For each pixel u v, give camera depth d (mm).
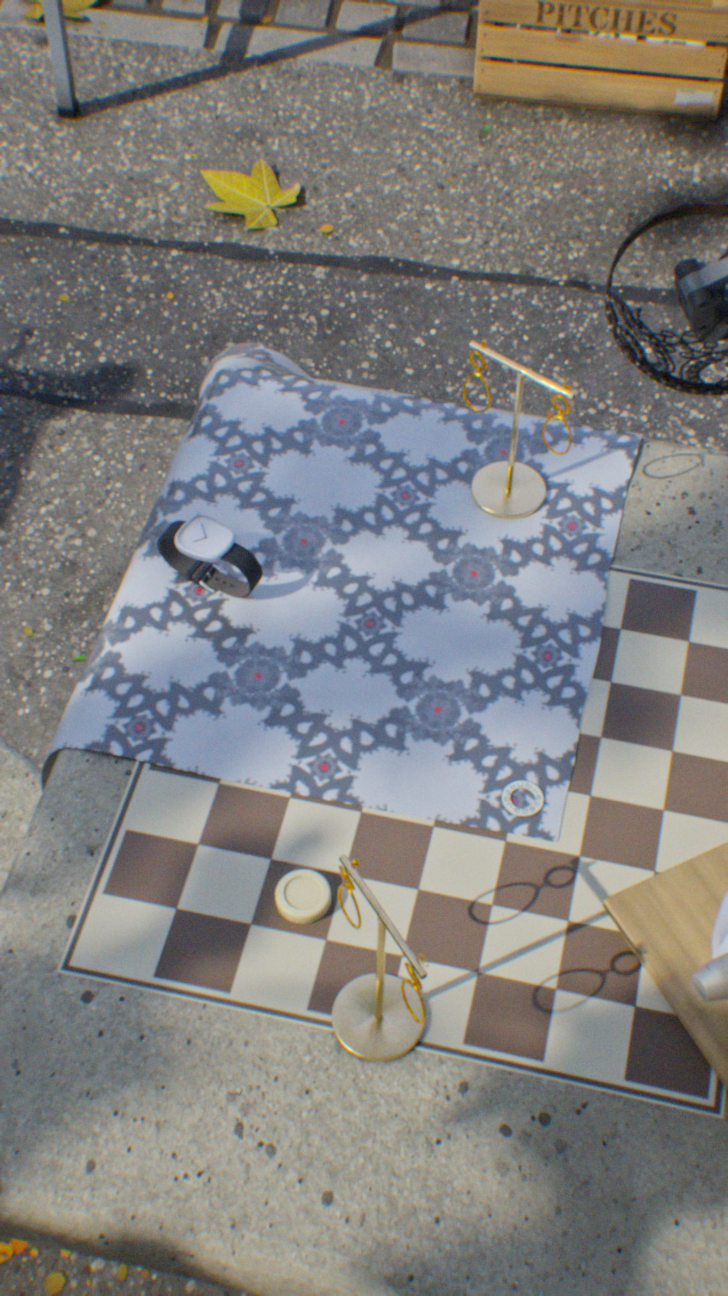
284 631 1294
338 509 1369
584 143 2871
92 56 2997
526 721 1247
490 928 1146
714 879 1161
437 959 1132
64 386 2511
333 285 2652
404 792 1209
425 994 1117
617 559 1343
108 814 1196
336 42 3034
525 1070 1086
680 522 1367
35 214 2742
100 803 1202
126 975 1122
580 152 2856
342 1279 1012
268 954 1132
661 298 2642
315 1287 1018
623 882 1169
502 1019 1107
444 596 1317
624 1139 1061
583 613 1308
